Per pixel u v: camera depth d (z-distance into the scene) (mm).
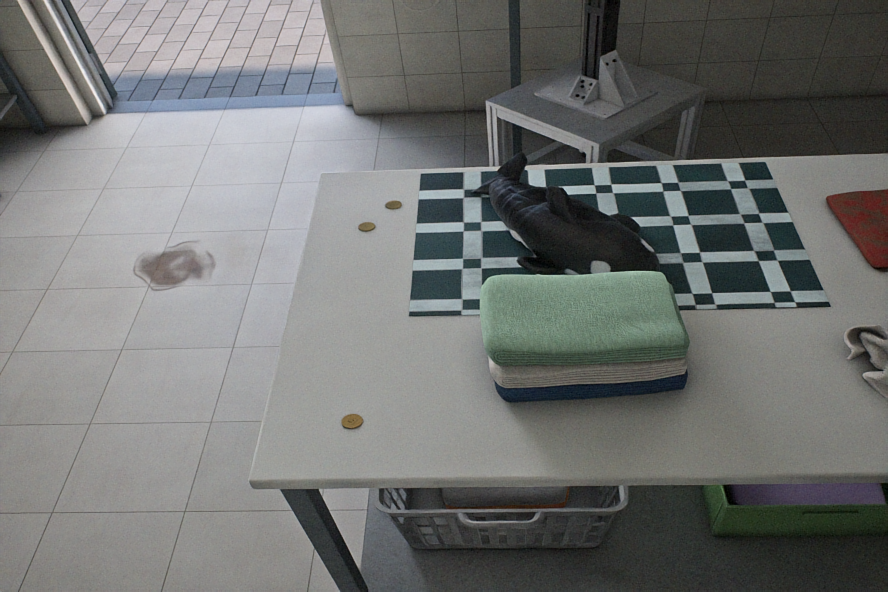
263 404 2252
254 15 4098
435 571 1643
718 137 3068
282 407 1211
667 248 1418
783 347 1239
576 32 3014
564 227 1344
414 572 1644
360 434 1167
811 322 1273
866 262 1365
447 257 1435
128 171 3136
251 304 2549
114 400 2294
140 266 2716
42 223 2924
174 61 3784
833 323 1269
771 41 3031
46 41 3126
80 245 2818
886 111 3129
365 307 1357
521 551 1664
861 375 1191
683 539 1662
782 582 1584
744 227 1446
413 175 1625
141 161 3182
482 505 1674
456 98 3265
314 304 1370
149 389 2316
